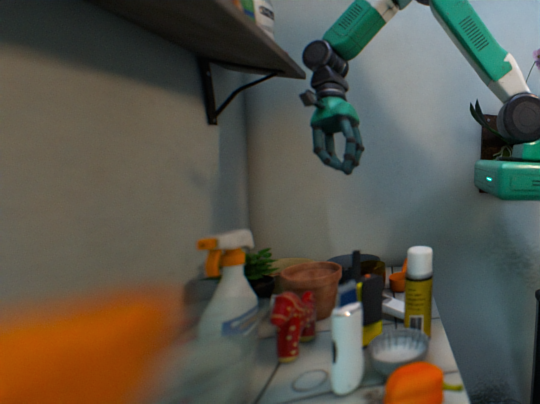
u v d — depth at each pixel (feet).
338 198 3.365
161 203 2.036
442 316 3.901
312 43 2.300
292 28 3.055
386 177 3.502
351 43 2.349
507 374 4.305
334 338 1.594
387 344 2.014
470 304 4.009
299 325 1.900
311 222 3.304
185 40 2.073
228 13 1.544
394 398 1.428
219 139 2.557
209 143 2.431
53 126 1.687
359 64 3.290
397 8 2.447
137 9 1.775
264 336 2.138
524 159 2.521
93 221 1.774
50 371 0.283
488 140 3.768
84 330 0.298
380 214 3.524
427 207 3.688
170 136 2.097
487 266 4.029
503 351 4.244
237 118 2.843
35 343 0.289
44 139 1.665
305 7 3.072
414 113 3.526
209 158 2.429
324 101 2.227
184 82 2.238
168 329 0.347
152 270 2.029
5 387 0.272
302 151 3.204
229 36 1.849
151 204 1.983
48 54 1.728
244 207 3.001
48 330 0.300
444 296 3.881
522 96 2.501
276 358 1.925
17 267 1.636
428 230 3.723
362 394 1.674
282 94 3.089
